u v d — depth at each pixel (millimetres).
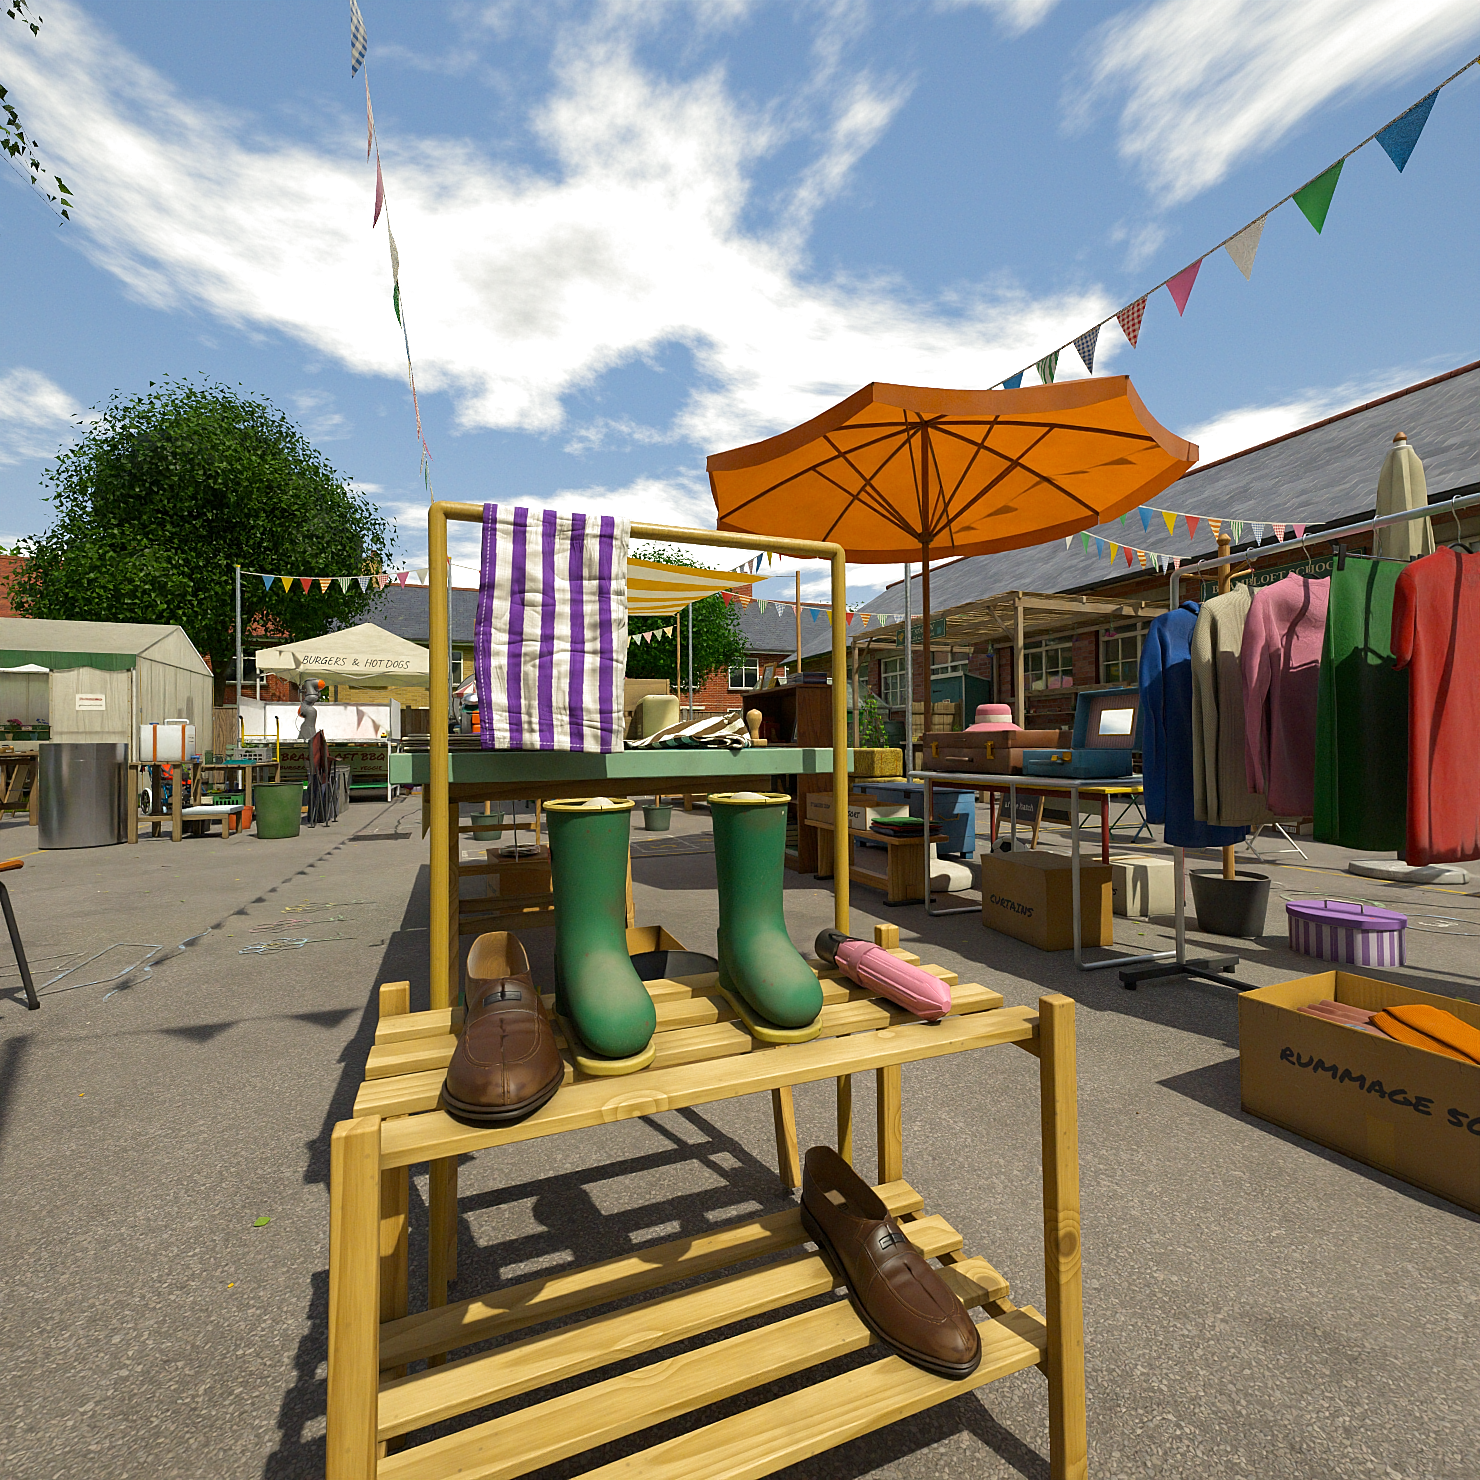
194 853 5290
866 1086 1601
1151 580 9580
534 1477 765
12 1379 902
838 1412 681
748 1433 661
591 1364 744
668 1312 799
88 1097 1608
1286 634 1944
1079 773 2373
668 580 7476
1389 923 2427
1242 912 2786
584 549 933
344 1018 2038
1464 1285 1031
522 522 903
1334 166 2994
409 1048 710
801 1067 659
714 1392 706
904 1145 1369
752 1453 644
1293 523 7263
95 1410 856
